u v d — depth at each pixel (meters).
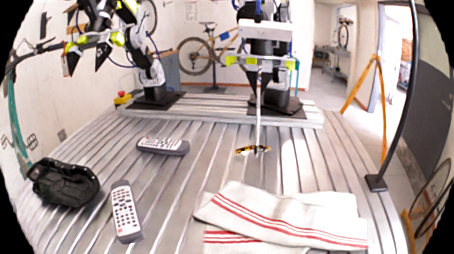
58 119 1.351
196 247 0.286
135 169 0.466
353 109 3.023
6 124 0.597
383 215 0.289
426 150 1.097
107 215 0.325
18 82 0.732
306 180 0.424
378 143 2.050
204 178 0.445
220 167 0.479
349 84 3.562
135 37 0.501
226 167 0.479
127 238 0.266
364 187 0.376
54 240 0.217
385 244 0.223
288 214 0.327
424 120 1.189
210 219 0.325
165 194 0.396
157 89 0.728
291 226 0.307
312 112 0.677
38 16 0.718
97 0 0.281
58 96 1.322
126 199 0.348
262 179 0.454
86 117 1.769
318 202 0.338
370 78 2.741
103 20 0.325
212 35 3.358
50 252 0.178
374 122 2.575
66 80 1.401
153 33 2.746
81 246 0.238
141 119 0.731
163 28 3.223
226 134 0.617
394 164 1.642
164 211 0.355
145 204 0.367
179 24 3.616
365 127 2.440
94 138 0.607
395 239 0.221
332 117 0.712
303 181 0.422
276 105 0.665
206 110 0.683
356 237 0.261
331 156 0.496
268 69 0.426
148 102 0.733
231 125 0.668
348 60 4.414
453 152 0.590
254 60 0.421
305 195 0.362
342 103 3.263
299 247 0.268
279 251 0.272
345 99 3.461
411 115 1.493
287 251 0.269
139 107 0.715
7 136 0.615
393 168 1.588
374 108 2.802
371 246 0.234
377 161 1.741
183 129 0.650
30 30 0.685
